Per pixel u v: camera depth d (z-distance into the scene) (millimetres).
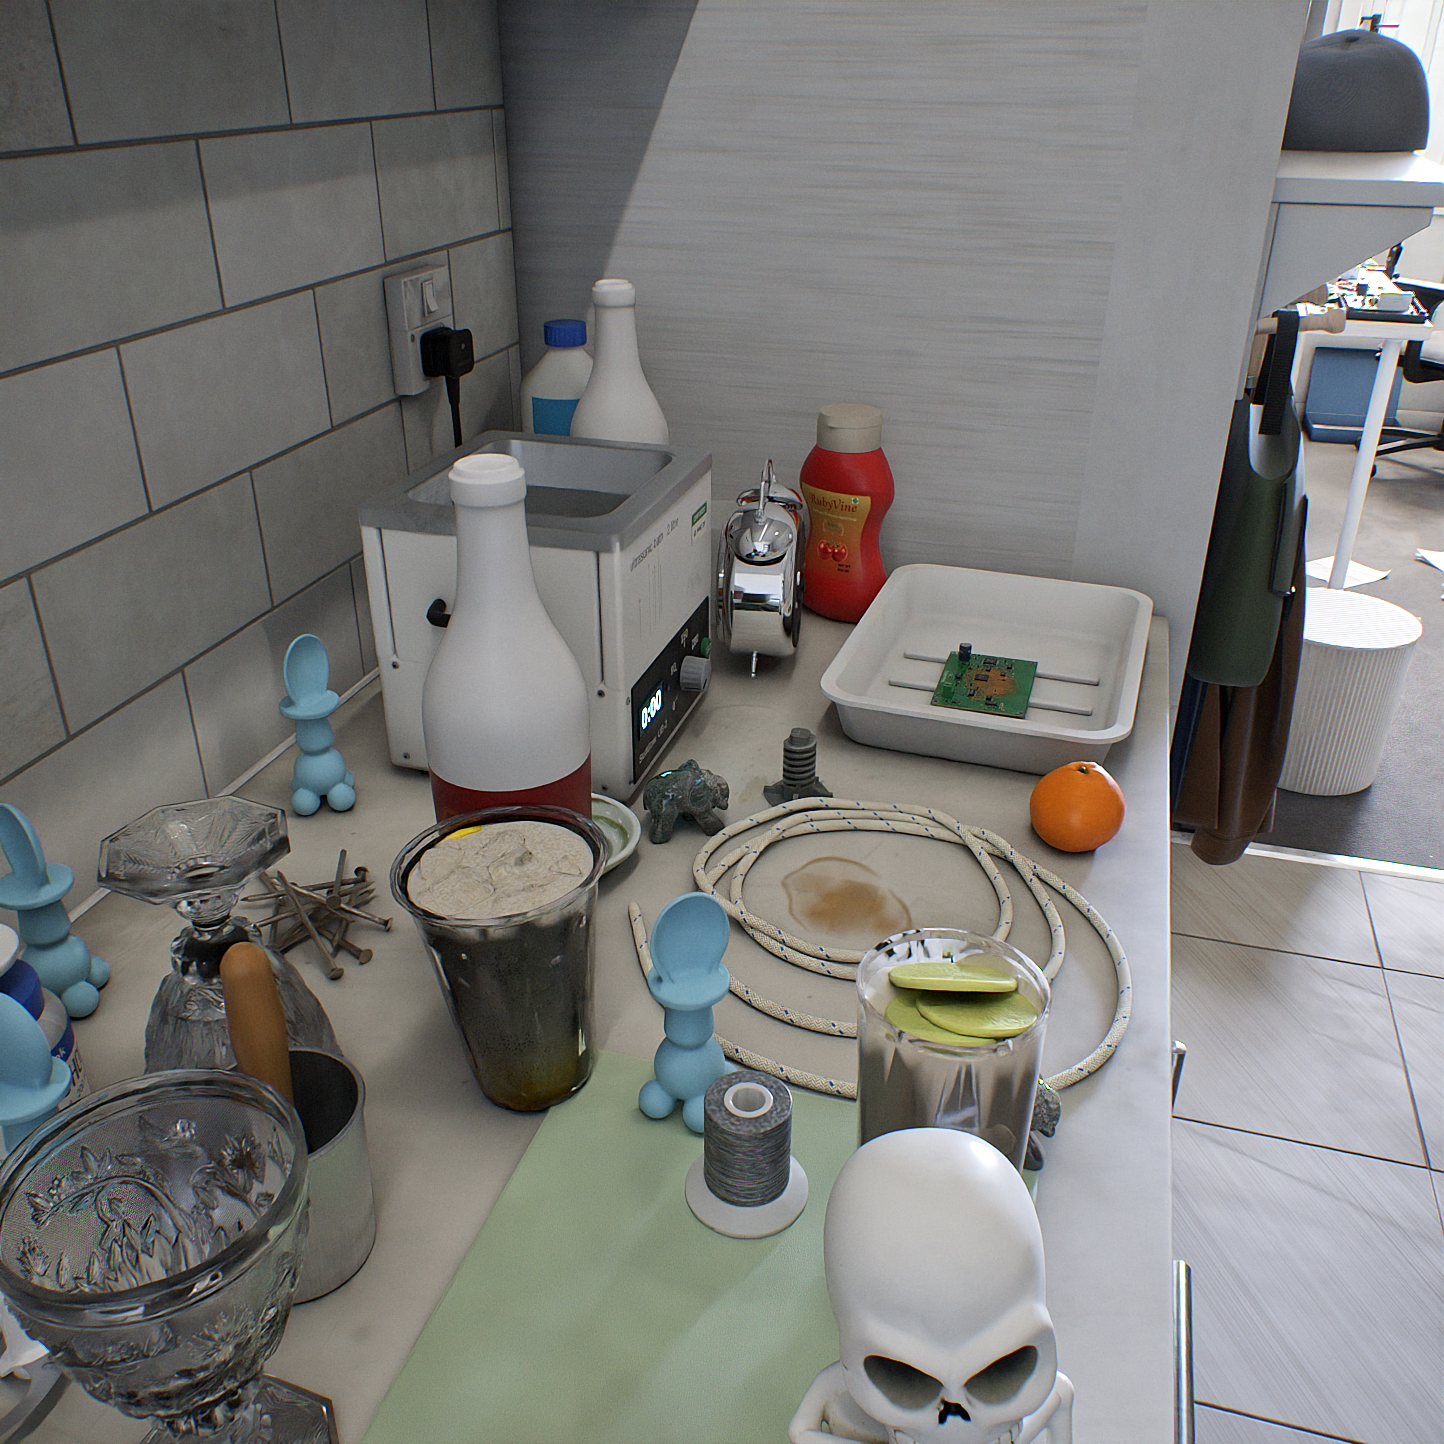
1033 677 1031
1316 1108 1880
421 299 1014
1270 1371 1508
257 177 833
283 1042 503
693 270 1154
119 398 743
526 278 1202
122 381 744
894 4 1018
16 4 641
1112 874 806
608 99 1112
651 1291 531
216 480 834
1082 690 1027
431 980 713
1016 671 1040
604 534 776
